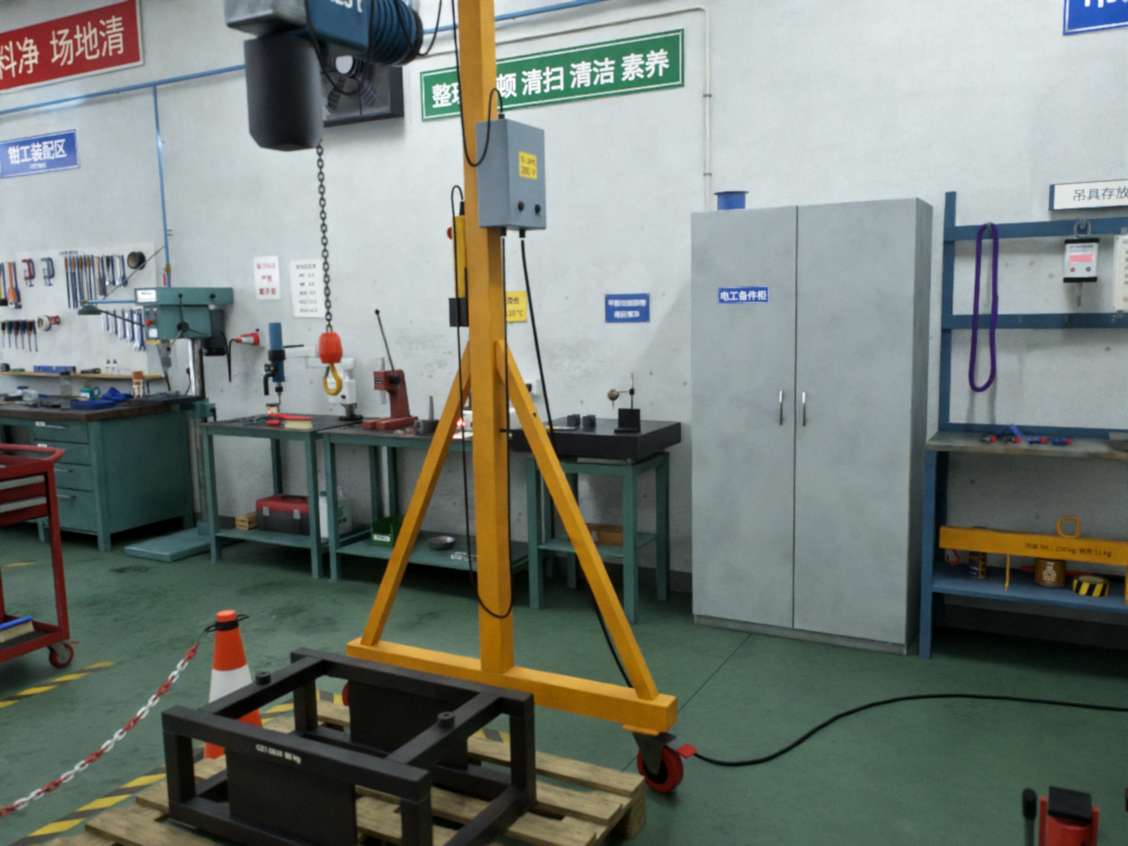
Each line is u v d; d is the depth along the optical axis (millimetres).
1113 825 2564
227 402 6047
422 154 5107
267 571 5220
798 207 3754
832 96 4073
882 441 3714
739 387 3962
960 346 3957
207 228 5937
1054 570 3665
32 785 2915
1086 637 3865
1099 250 3677
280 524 5387
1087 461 3788
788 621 3988
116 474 5779
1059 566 3663
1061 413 3810
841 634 3888
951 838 2521
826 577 3888
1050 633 3927
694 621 4216
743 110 4261
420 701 2587
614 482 4805
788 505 3926
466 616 4395
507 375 2839
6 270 6929
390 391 5027
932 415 4043
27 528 6395
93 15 6157
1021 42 3714
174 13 5841
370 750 2673
